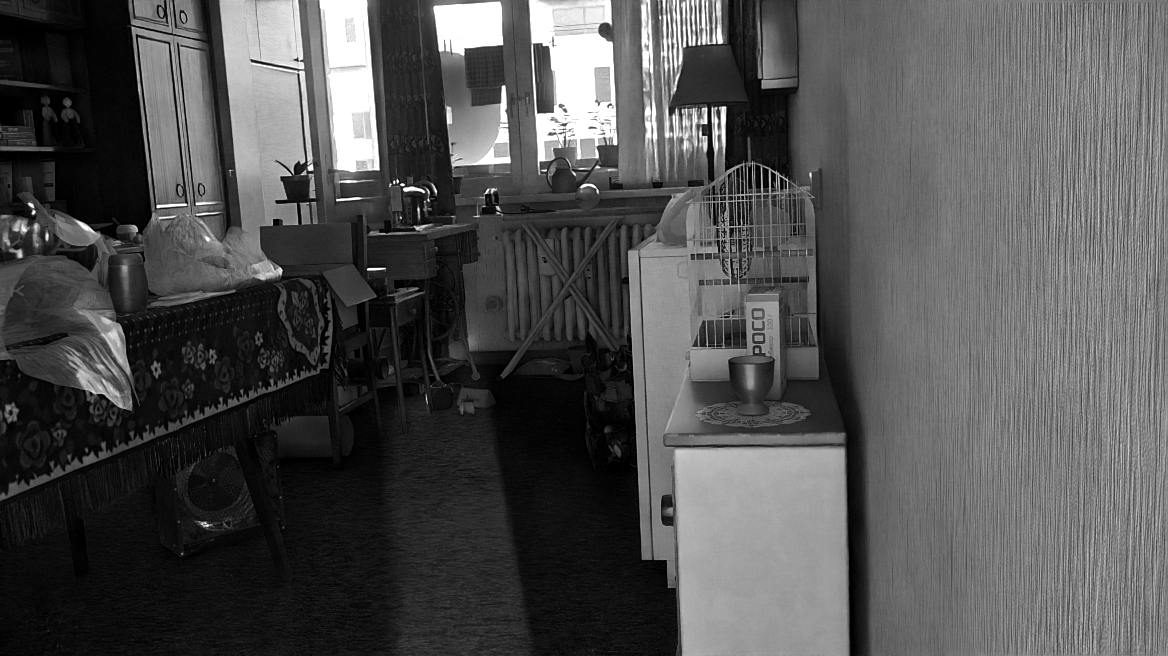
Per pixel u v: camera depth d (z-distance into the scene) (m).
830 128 1.757
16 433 1.581
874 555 1.182
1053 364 0.415
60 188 4.962
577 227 5.229
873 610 1.211
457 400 4.646
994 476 0.531
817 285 2.361
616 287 5.207
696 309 1.710
